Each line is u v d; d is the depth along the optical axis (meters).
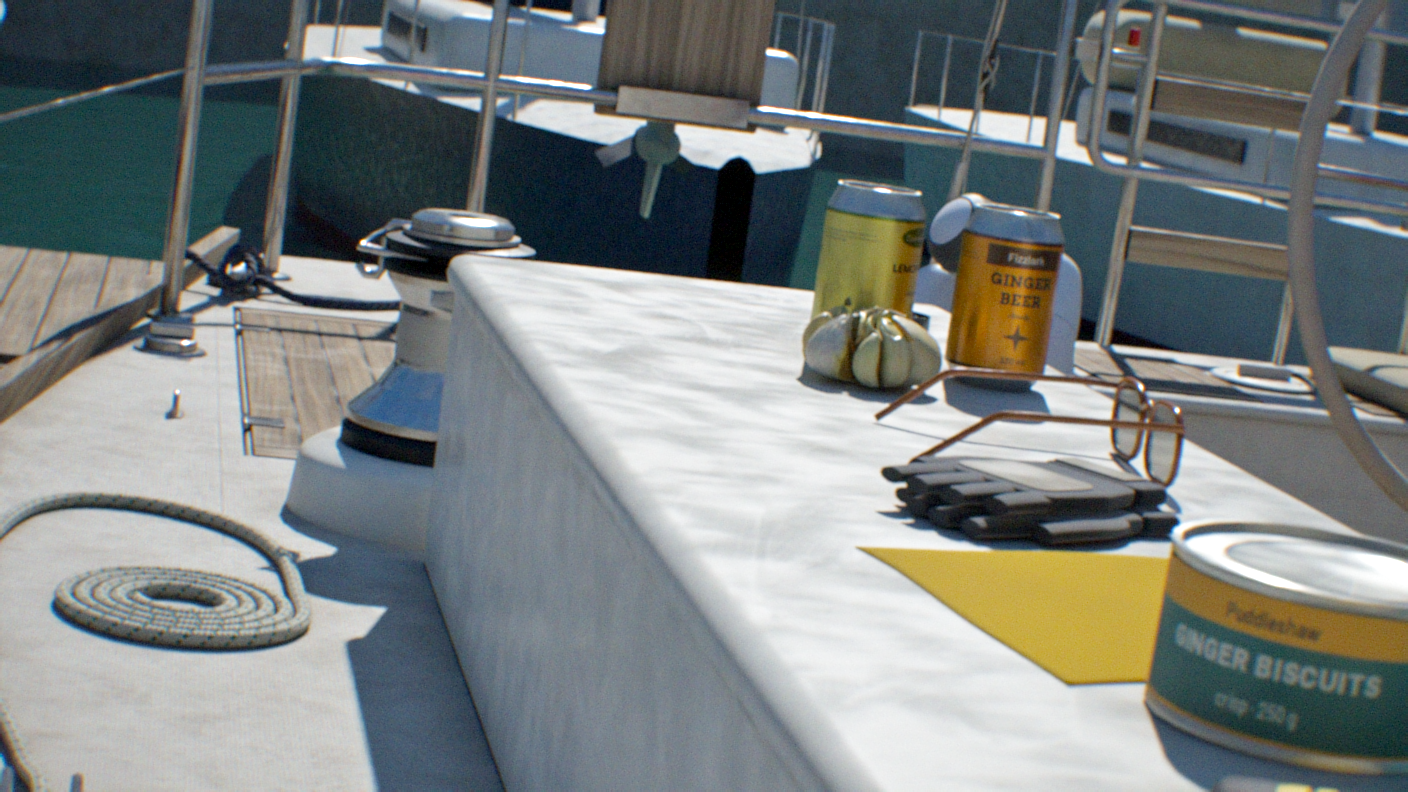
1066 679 0.902
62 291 7.766
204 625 1.677
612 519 1.174
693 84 3.767
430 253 2.059
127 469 2.170
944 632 0.952
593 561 1.248
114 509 2.017
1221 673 0.839
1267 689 0.828
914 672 0.888
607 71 3.737
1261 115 4.018
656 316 1.738
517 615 1.476
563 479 1.360
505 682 1.498
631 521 1.125
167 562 1.875
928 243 3.108
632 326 1.672
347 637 1.744
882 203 1.616
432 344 2.088
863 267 1.619
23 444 2.209
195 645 1.659
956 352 1.610
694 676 1.003
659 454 1.234
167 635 1.654
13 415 2.328
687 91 3.767
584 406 1.343
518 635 1.465
